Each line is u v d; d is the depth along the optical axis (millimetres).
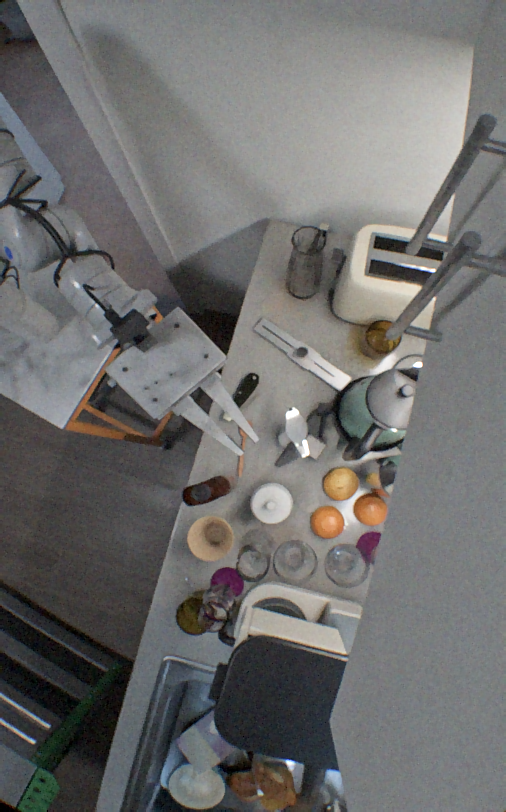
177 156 904
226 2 520
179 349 525
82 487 1835
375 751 234
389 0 463
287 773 843
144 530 1794
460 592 205
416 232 364
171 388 526
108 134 857
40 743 1031
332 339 983
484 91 391
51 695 1388
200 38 592
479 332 278
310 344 982
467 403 267
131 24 583
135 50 636
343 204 935
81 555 1783
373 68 580
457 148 688
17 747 966
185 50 621
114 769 826
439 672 198
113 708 1662
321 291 1005
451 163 726
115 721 1651
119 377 515
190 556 908
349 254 828
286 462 927
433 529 265
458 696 173
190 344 527
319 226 1045
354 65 583
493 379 238
